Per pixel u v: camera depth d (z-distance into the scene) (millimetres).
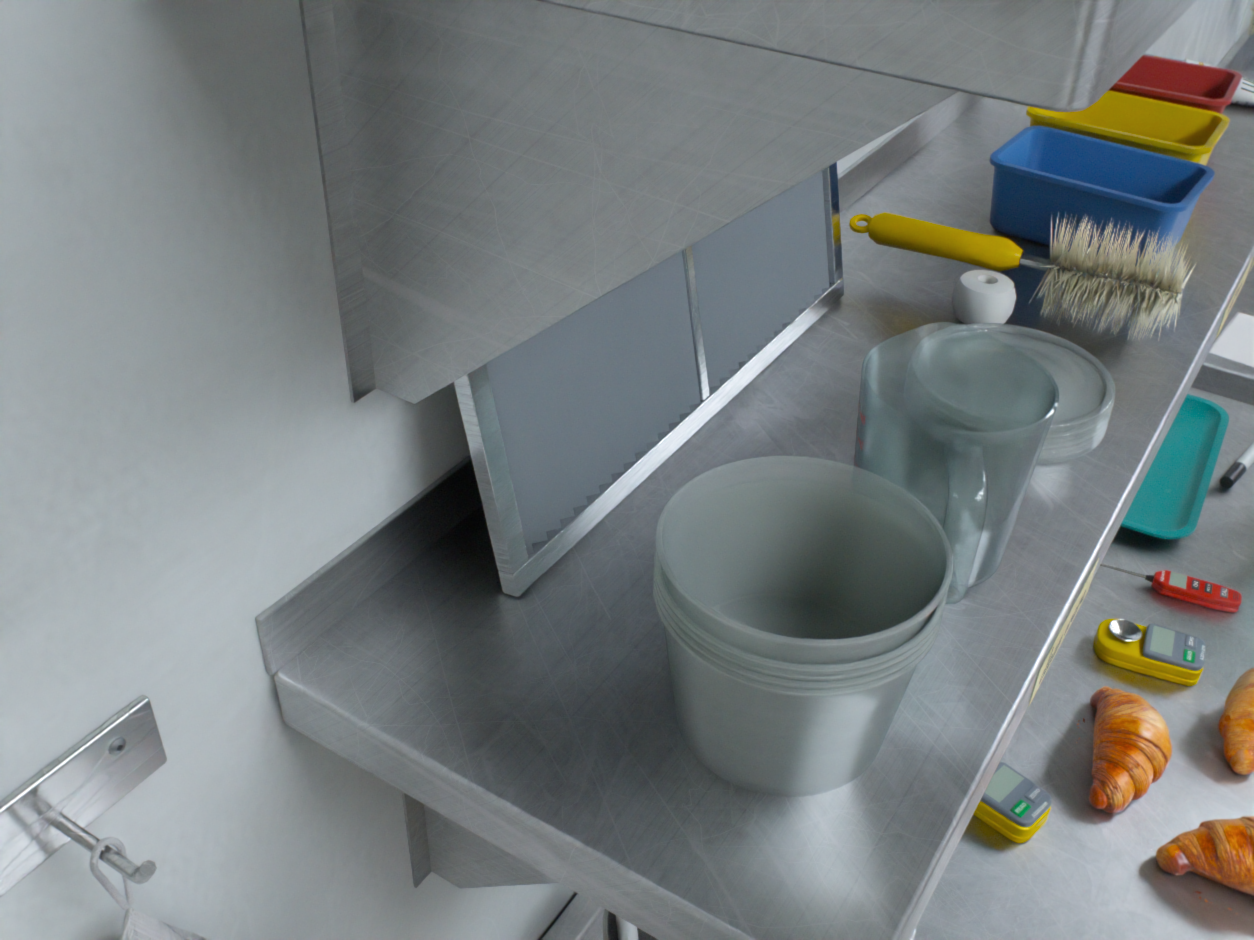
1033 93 254
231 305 475
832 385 787
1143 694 1293
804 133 385
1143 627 1344
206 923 597
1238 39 2877
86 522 450
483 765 530
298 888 656
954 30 256
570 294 471
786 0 273
